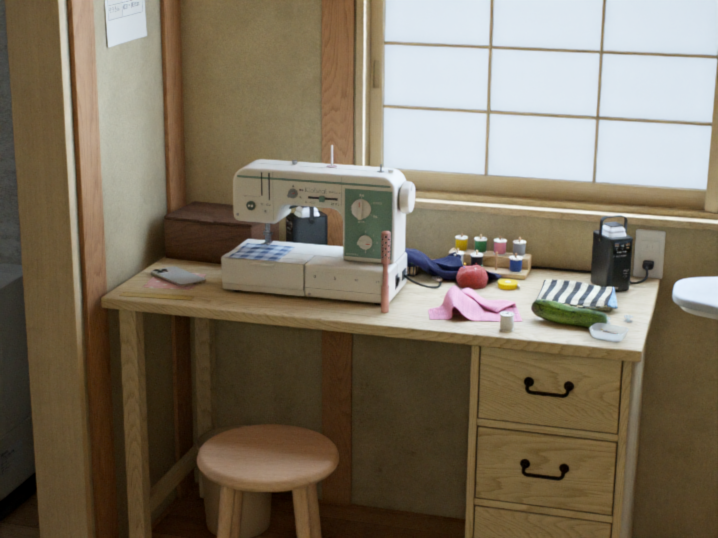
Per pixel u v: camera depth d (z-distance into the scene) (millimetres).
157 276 3230
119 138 3175
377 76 3394
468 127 3380
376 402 3574
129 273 3293
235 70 3430
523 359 2859
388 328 2904
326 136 3400
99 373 3152
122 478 3355
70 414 3104
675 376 3328
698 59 3181
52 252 3000
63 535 3203
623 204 3292
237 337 3637
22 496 3663
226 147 3494
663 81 3217
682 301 2845
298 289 3071
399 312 2992
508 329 2868
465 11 3303
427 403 3534
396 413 3567
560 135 3321
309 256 3111
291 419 3659
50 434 3135
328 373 3580
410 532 3524
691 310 2848
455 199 3370
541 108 3316
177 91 3450
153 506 3325
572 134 3312
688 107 3218
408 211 3034
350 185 3021
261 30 3381
